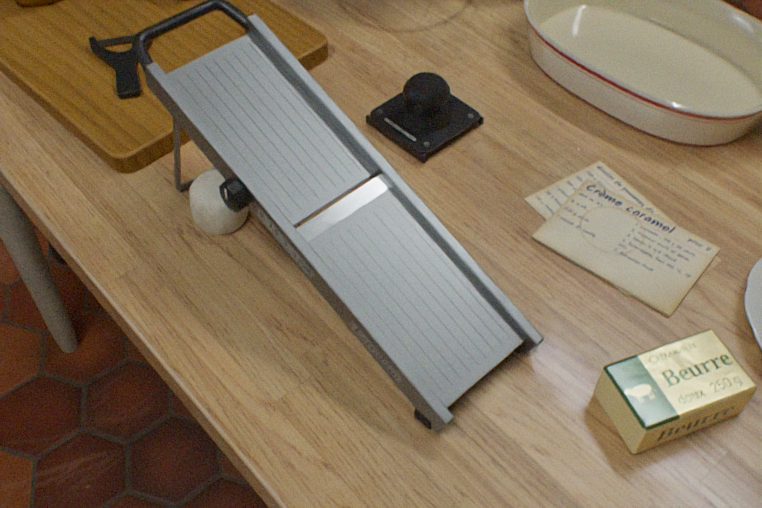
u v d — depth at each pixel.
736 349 0.752
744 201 0.872
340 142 0.770
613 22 1.062
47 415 1.575
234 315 0.770
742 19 0.988
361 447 0.685
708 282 0.801
